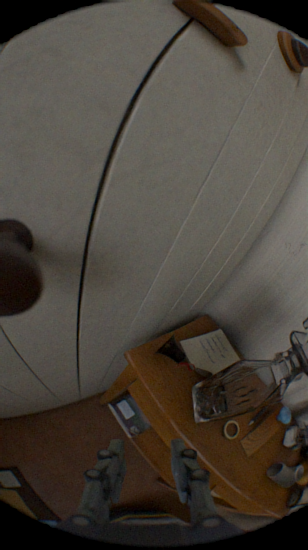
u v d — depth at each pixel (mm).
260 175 181
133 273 180
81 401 657
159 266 199
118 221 123
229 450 157
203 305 469
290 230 282
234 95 76
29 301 67
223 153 125
